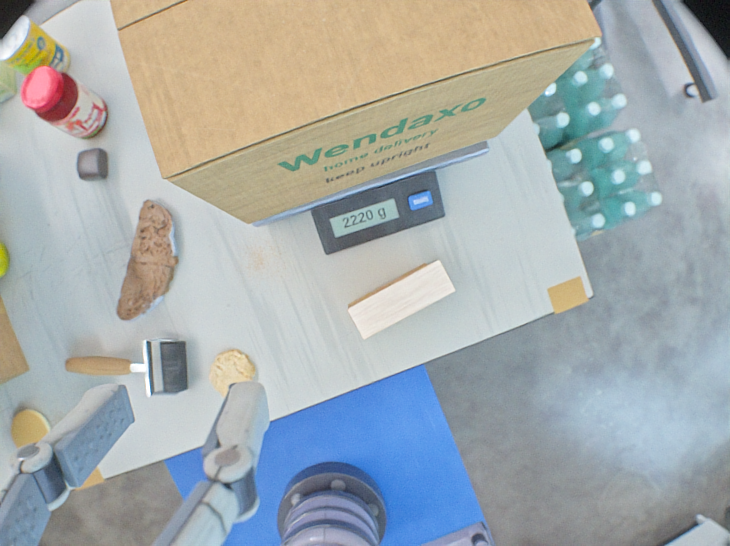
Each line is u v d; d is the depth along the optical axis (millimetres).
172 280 548
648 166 944
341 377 564
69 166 535
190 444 565
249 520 727
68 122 466
